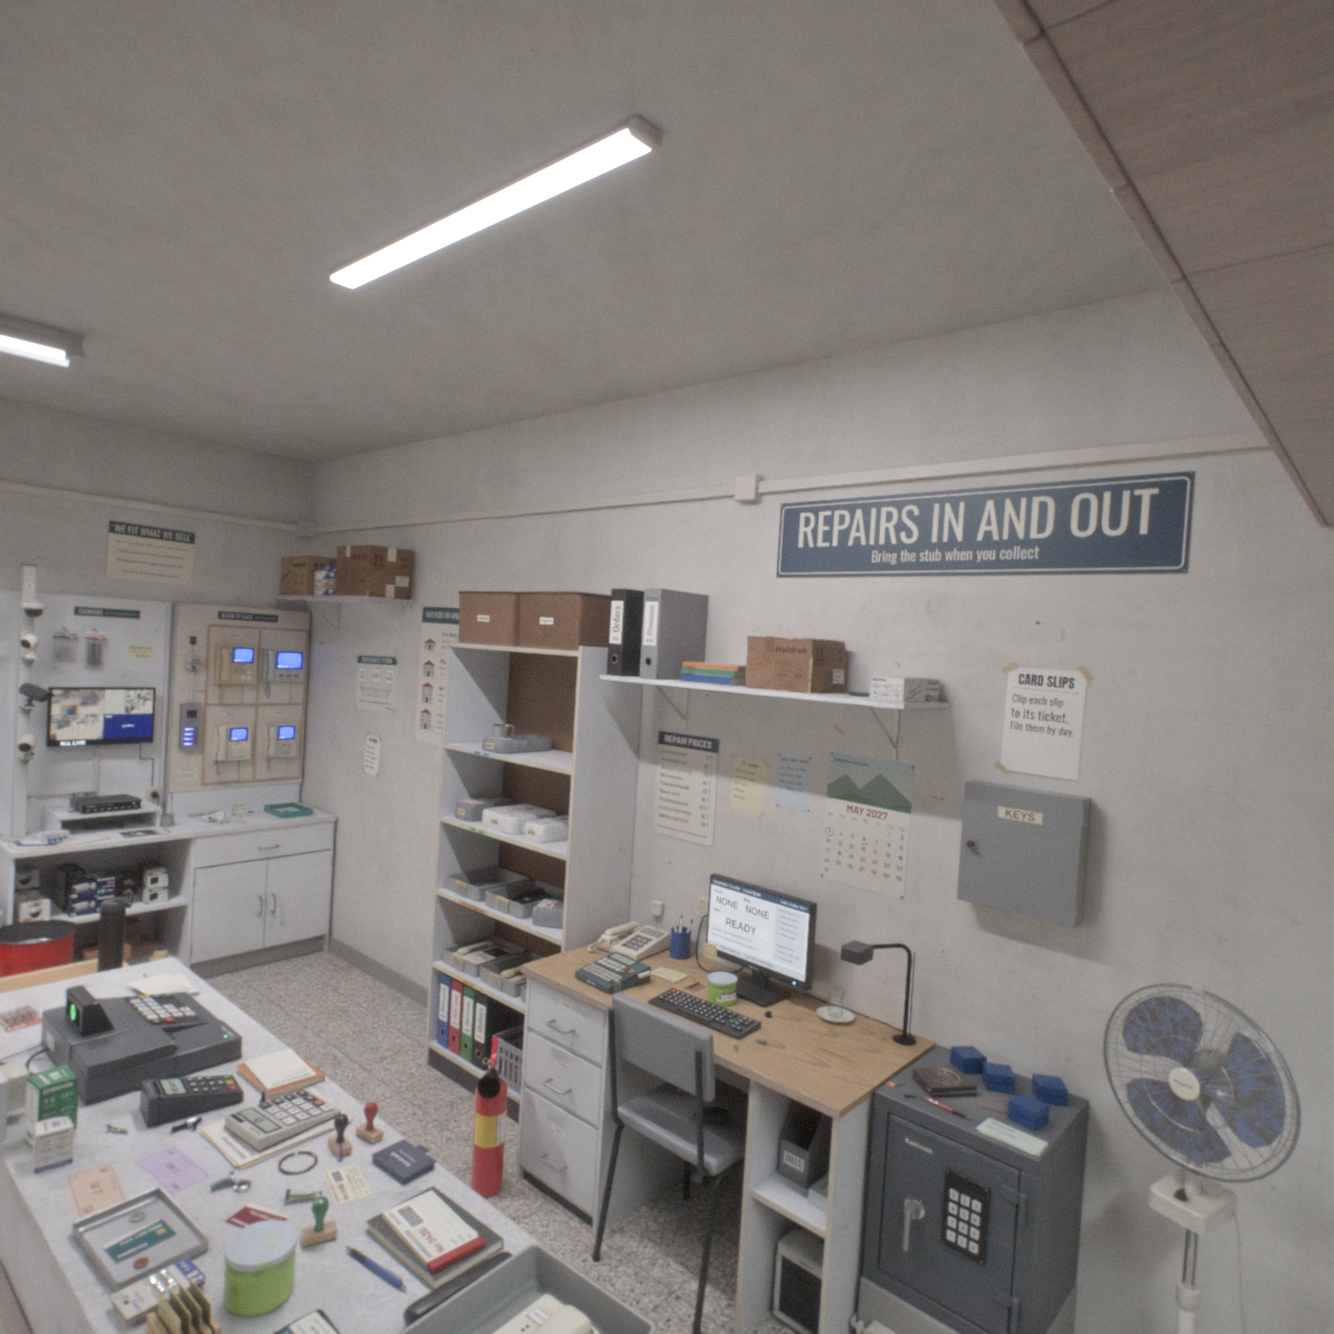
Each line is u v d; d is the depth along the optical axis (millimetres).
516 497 3967
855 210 1926
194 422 4395
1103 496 2301
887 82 1493
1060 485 2374
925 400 2646
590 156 1727
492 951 3812
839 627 2829
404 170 1873
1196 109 566
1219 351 969
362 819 4819
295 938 4843
